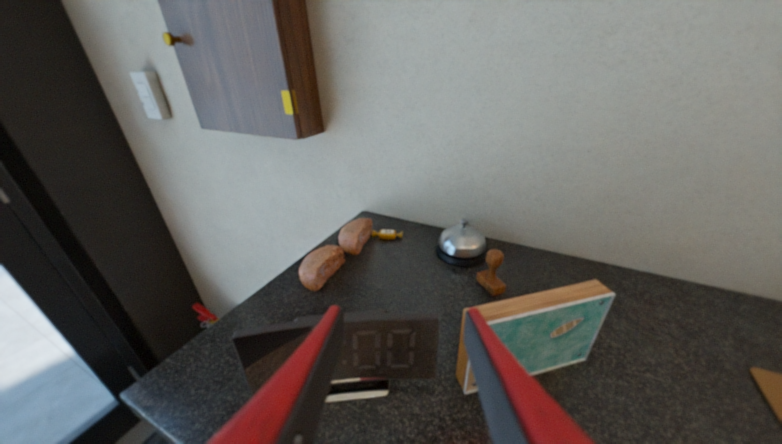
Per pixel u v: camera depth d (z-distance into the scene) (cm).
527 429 5.4
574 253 51.7
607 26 37.0
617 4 35.8
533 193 50.2
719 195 39.5
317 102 60.4
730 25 32.6
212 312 143.8
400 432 28.0
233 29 52.8
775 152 35.4
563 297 28.9
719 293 42.8
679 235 43.5
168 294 128.1
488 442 27.1
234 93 59.8
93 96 95.0
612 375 32.4
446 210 59.3
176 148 93.1
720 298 41.9
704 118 36.8
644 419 28.5
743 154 36.7
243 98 59.3
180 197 106.3
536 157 47.5
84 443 112.2
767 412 28.7
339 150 64.6
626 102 39.5
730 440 26.8
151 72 79.9
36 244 90.7
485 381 7.5
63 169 92.4
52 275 95.2
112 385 116.5
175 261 127.9
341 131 62.1
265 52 51.9
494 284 43.1
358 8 49.4
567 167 46.1
